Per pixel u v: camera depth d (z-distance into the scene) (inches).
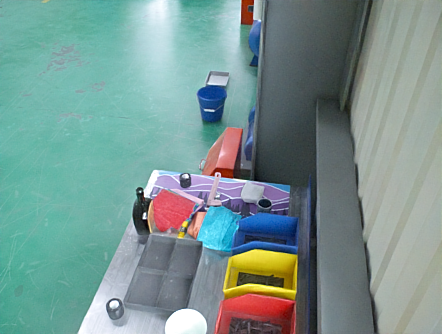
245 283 59.58
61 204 118.98
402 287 41.37
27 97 165.84
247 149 123.43
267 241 65.82
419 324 35.99
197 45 206.08
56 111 157.78
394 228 44.10
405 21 51.35
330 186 65.99
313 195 105.44
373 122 62.57
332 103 85.85
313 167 99.81
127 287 59.68
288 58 83.50
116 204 119.09
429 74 40.72
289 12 77.75
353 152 75.50
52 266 102.22
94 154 137.19
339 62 82.23
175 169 131.38
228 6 251.17
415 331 36.70
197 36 214.94
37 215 115.58
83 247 106.87
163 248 65.02
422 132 40.79
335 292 50.95
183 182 75.11
